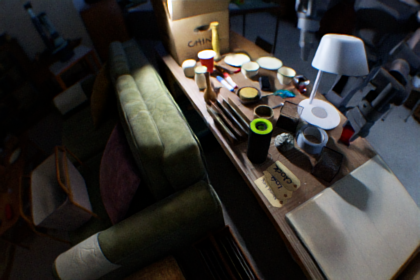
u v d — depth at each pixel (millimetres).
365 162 668
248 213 1393
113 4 1485
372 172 648
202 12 681
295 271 1244
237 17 2835
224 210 1401
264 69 903
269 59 926
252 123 552
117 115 1193
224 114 747
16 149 1135
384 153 1618
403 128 1774
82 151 1083
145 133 600
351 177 638
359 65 459
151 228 730
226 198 1435
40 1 867
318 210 592
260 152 614
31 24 1008
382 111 497
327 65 497
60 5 1069
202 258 1106
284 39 2434
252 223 1367
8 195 981
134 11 1614
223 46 908
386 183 631
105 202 828
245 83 851
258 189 643
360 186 625
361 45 427
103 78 957
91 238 703
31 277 1156
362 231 565
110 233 709
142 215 739
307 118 744
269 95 818
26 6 584
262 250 1298
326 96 975
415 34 424
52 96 1688
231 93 821
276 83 855
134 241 719
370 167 656
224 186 1470
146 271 919
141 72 826
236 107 746
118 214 812
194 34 776
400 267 517
